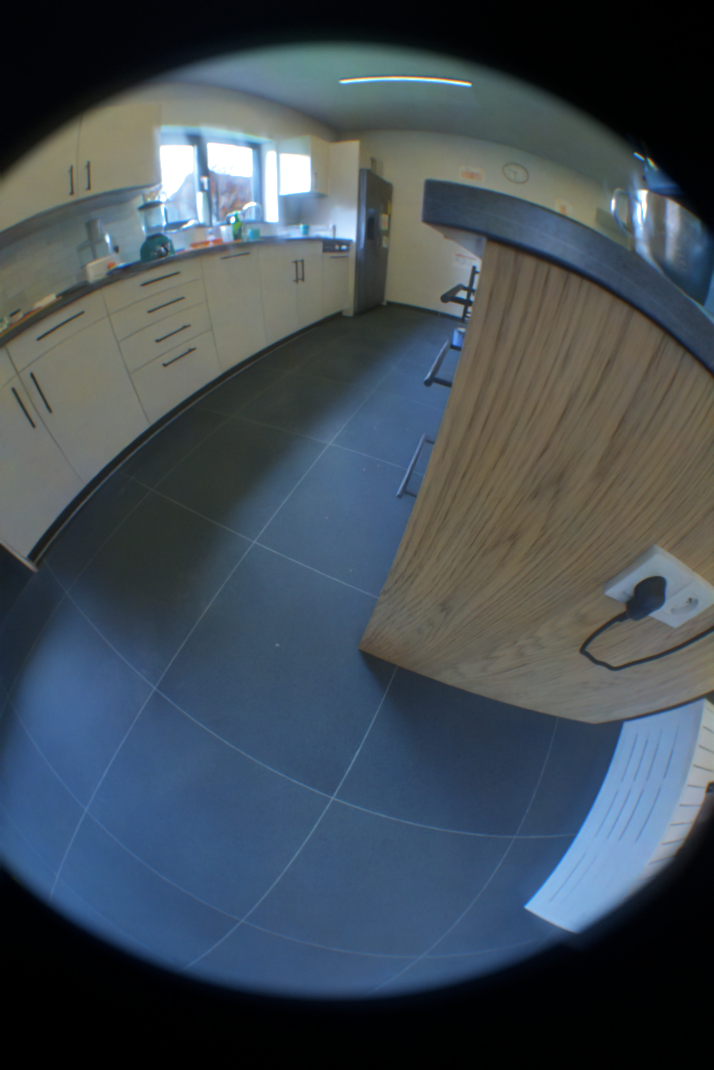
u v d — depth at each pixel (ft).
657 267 0.297
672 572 0.471
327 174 4.769
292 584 3.047
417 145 4.055
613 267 0.188
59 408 2.602
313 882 1.175
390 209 6.898
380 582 3.073
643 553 0.545
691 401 0.240
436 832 1.492
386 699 2.348
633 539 0.545
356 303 8.731
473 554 0.940
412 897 0.987
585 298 0.281
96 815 1.211
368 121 3.127
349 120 3.134
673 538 0.446
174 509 3.633
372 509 3.665
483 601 1.121
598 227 5.214
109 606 2.751
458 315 9.722
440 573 1.114
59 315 1.930
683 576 0.446
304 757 2.016
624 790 0.970
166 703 2.204
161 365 3.946
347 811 1.695
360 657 2.595
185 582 3.010
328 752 2.051
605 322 0.288
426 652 1.915
